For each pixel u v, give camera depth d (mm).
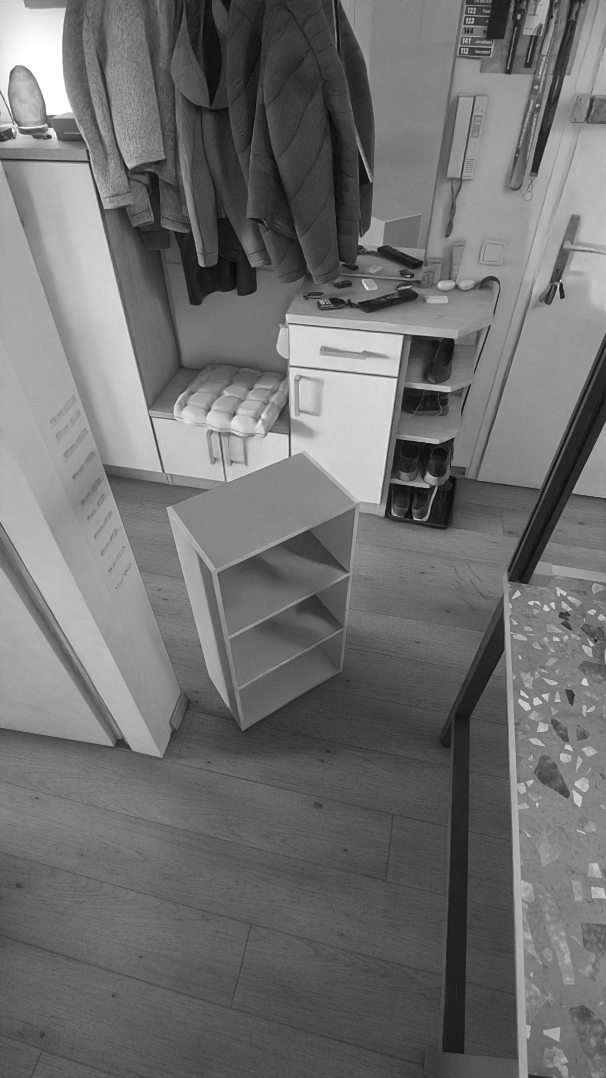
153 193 1834
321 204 1614
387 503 2455
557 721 910
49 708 1551
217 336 2312
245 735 1725
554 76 1489
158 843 1513
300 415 2091
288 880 1448
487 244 1837
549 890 743
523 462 2418
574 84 1505
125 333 2002
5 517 938
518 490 2506
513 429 2312
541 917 721
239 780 1630
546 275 1857
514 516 2390
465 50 1499
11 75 1640
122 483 2571
